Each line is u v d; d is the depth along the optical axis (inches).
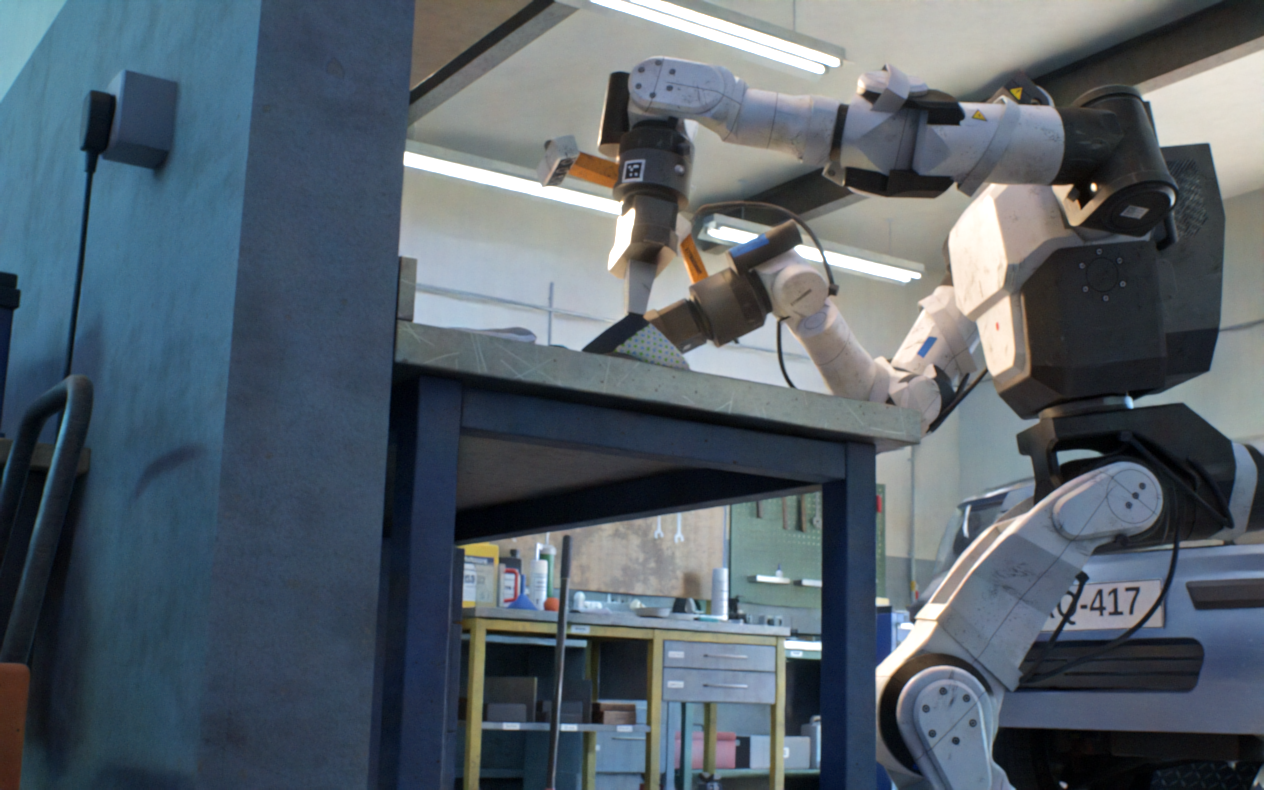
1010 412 381.91
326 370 52.86
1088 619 138.48
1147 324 72.75
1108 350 72.50
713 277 76.68
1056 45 261.83
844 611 65.66
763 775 341.71
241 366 51.20
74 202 75.81
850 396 80.23
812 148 66.69
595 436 59.99
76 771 61.00
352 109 54.93
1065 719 140.91
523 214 333.45
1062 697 140.59
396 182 55.46
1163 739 154.23
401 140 55.84
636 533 244.31
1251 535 130.52
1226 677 126.79
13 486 57.00
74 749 61.70
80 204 74.53
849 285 383.02
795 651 323.25
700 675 226.80
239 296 51.53
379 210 54.92
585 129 308.09
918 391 80.57
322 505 52.03
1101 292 72.48
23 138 91.12
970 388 80.08
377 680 95.01
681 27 229.82
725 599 247.44
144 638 55.18
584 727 214.83
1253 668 125.18
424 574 55.01
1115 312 72.56
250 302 51.71
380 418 53.71
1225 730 127.66
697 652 227.13
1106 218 67.96
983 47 263.78
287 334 52.27
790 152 67.79
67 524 67.77
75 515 66.70
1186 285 73.75
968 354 83.23
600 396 59.37
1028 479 161.14
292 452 51.73
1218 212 74.68
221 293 52.76
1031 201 72.54
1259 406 321.58
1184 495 73.27
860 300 384.30
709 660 228.10
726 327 75.99
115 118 60.69
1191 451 73.49
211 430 51.63
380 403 53.79
